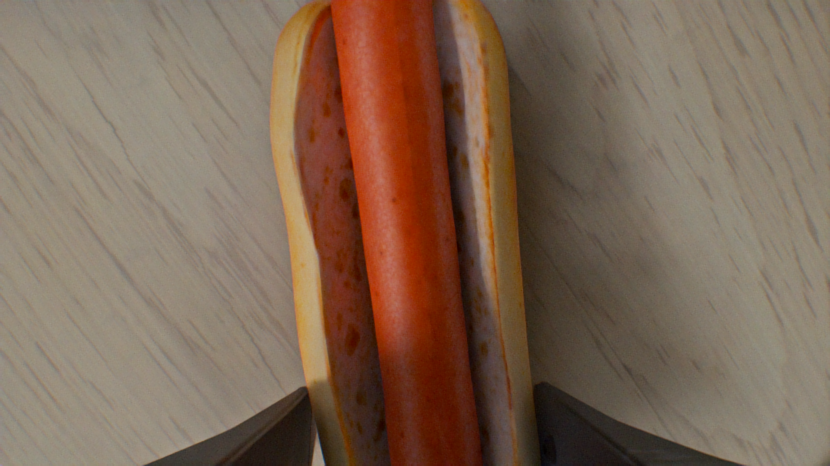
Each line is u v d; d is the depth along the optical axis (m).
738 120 0.148
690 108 0.147
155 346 0.148
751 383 0.157
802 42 0.146
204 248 0.146
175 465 0.079
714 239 0.151
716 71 0.146
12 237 0.143
